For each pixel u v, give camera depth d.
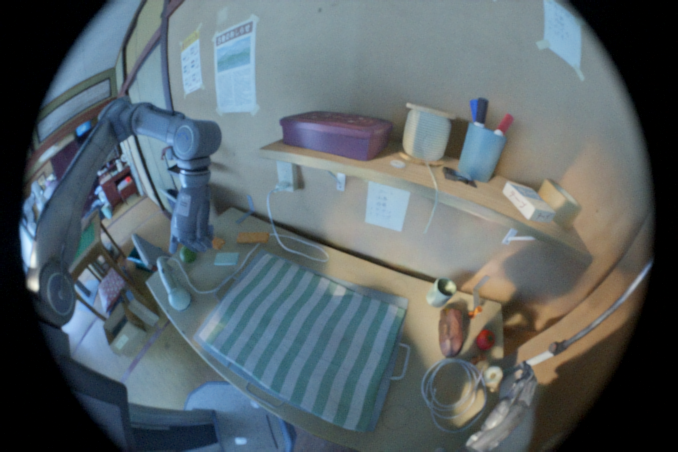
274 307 0.439
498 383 0.244
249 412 0.492
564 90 0.115
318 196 0.558
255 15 0.270
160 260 0.411
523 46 0.123
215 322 0.376
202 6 0.249
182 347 0.822
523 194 0.193
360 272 0.552
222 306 0.415
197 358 0.800
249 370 0.302
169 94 0.557
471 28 0.161
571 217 0.152
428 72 0.258
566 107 0.132
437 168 0.272
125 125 0.200
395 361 0.344
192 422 0.278
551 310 0.365
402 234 0.507
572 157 0.172
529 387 0.115
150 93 0.658
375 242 0.568
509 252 0.374
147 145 1.192
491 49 0.168
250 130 0.516
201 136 0.235
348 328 0.409
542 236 0.165
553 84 0.127
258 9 0.257
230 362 0.312
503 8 0.091
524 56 0.136
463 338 0.338
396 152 0.311
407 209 0.456
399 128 0.352
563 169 0.199
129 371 0.470
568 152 0.175
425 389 0.284
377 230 0.538
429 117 0.231
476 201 0.202
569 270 0.272
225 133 0.569
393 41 0.245
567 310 0.315
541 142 0.210
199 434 0.256
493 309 0.426
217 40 0.341
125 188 1.906
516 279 0.399
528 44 0.113
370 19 0.227
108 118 0.159
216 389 0.540
